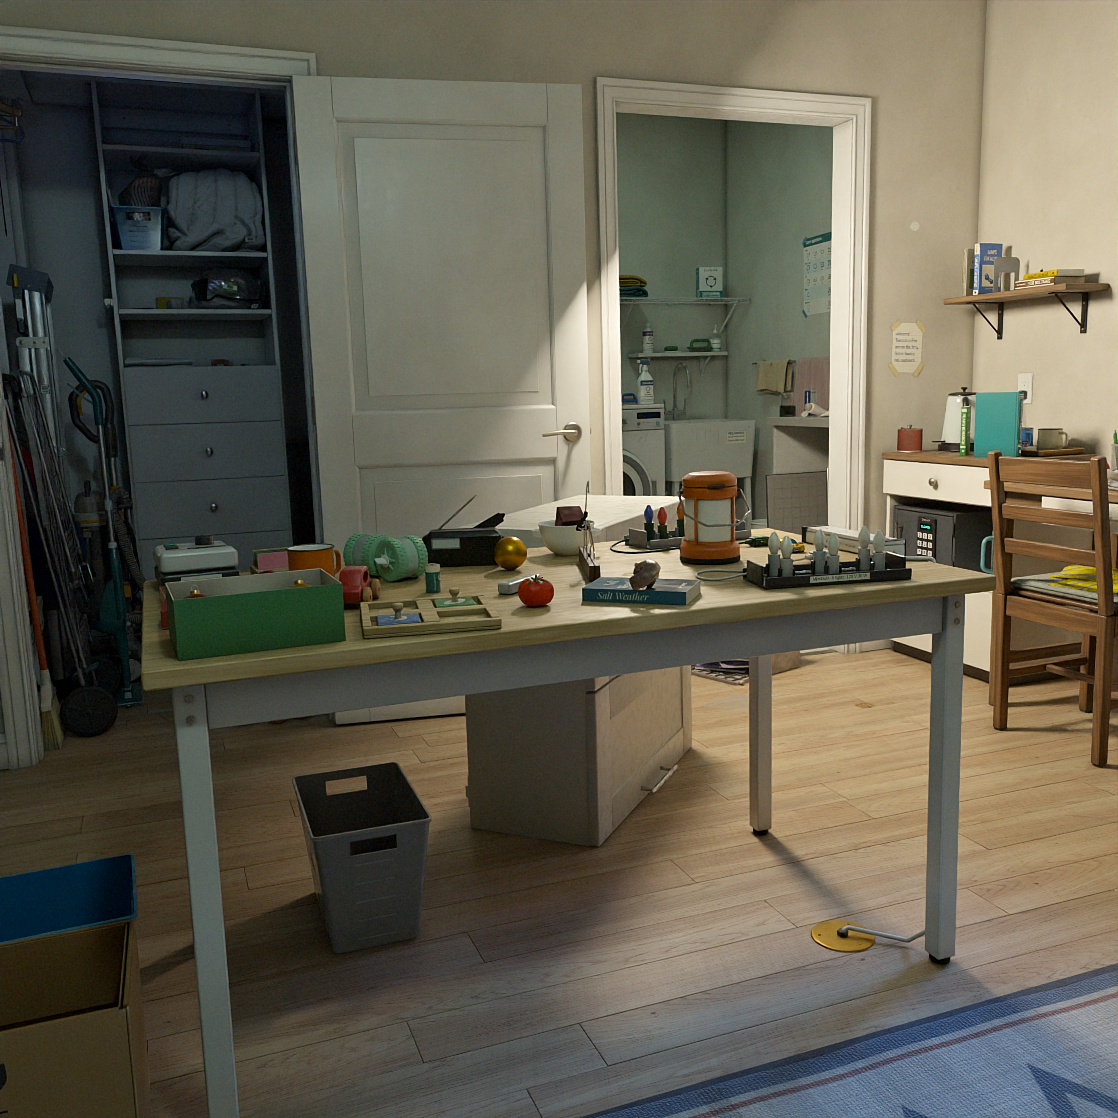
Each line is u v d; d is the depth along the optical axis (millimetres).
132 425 4609
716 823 2675
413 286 3371
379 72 3341
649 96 3660
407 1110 1646
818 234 5888
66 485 4307
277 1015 1906
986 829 2598
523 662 1623
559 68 3543
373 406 3409
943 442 4152
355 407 3398
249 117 4517
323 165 3259
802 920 2184
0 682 3181
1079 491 3110
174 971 2063
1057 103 3830
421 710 3581
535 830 2616
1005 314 4136
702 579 1912
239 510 4419
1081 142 3748
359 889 2083
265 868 2497
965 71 4110
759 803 2576
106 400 4090
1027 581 3220
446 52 3406
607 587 1749
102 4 3049
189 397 4289
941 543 3954
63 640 3962
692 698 3740
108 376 4549
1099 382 3757
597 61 3586
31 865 2556
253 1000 1956
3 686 3186
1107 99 3637
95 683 3832
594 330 3715
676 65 3688
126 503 4041
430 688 1576
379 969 2047
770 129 6242
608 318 3716
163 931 2219
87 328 4495
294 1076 1736
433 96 3296
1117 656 3702
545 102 3368
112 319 4524
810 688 3821
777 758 3123
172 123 4488
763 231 6398
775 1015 1862
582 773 2539
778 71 3829
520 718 2582
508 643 1562
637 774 2785
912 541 4105
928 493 3953
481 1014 1889
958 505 4123
